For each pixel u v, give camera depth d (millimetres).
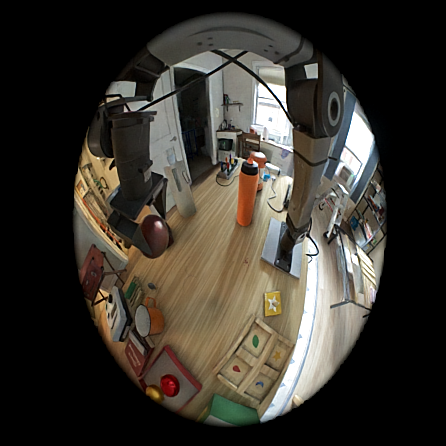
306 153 97
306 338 445
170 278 276
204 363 134
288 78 55
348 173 834
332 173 1151
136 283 217
